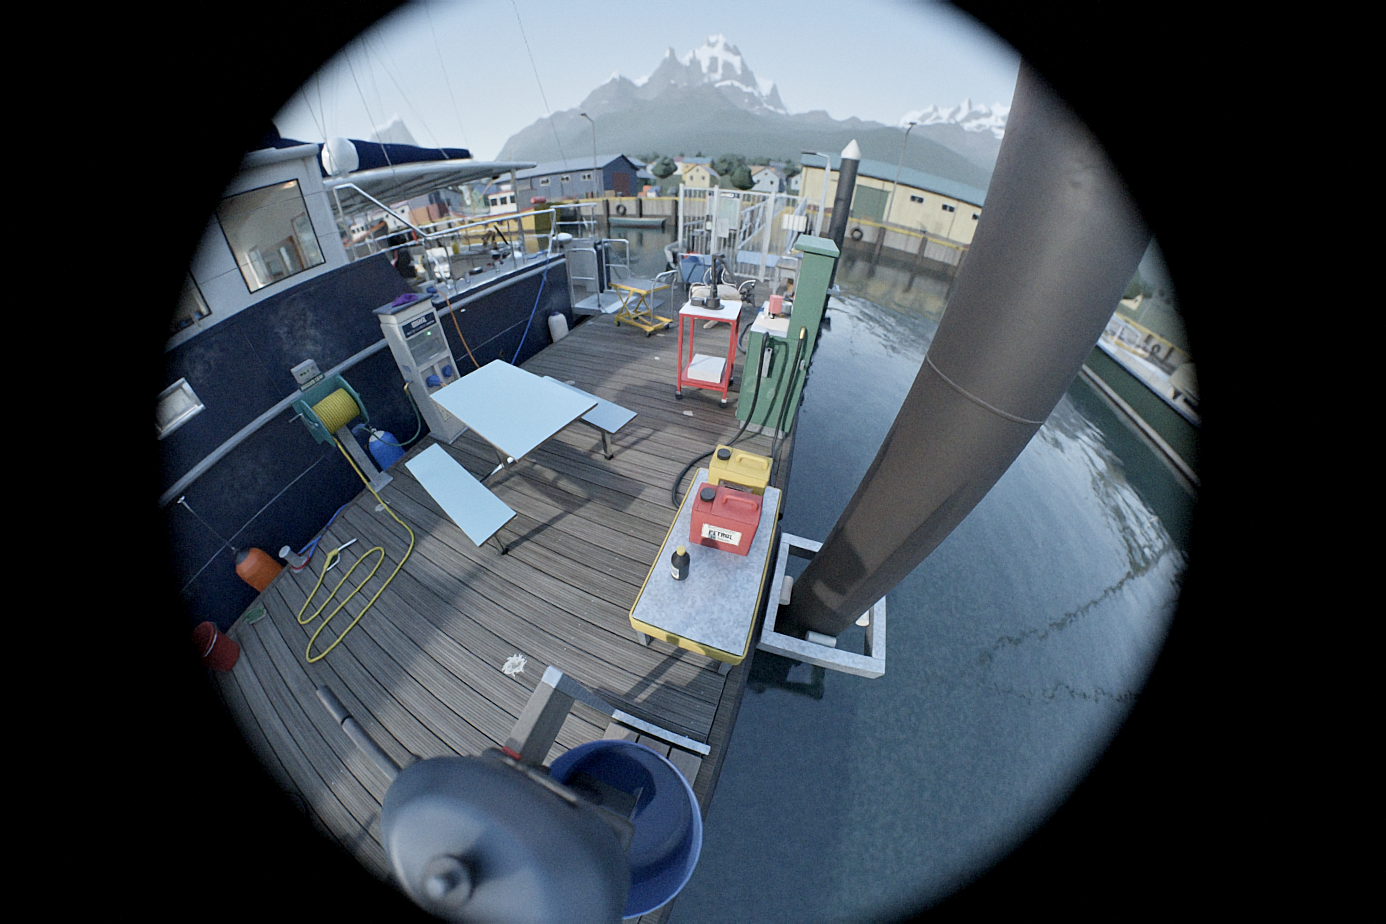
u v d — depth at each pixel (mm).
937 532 939
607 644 1521
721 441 2719
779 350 2257
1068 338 460
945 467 802
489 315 3478
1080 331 441
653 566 1425
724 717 1276
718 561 1447
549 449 2590
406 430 2803
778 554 1976
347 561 1679
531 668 1396
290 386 1659
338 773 821
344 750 907
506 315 3744
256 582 1402
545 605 1652
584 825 292
